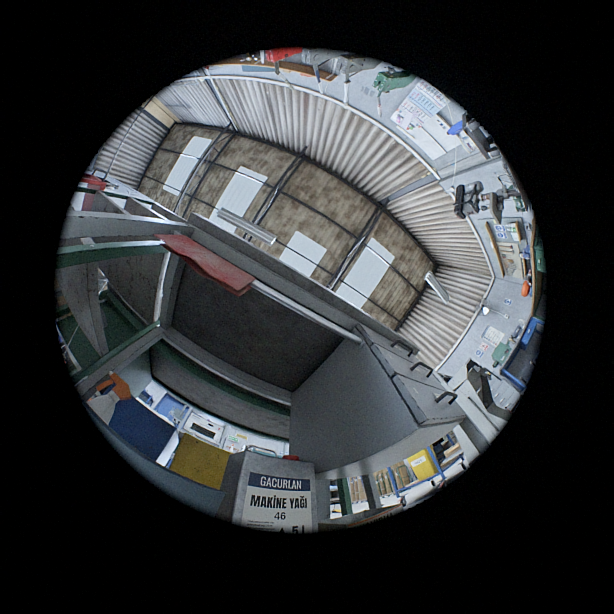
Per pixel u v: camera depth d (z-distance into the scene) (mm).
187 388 659
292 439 364
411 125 893
